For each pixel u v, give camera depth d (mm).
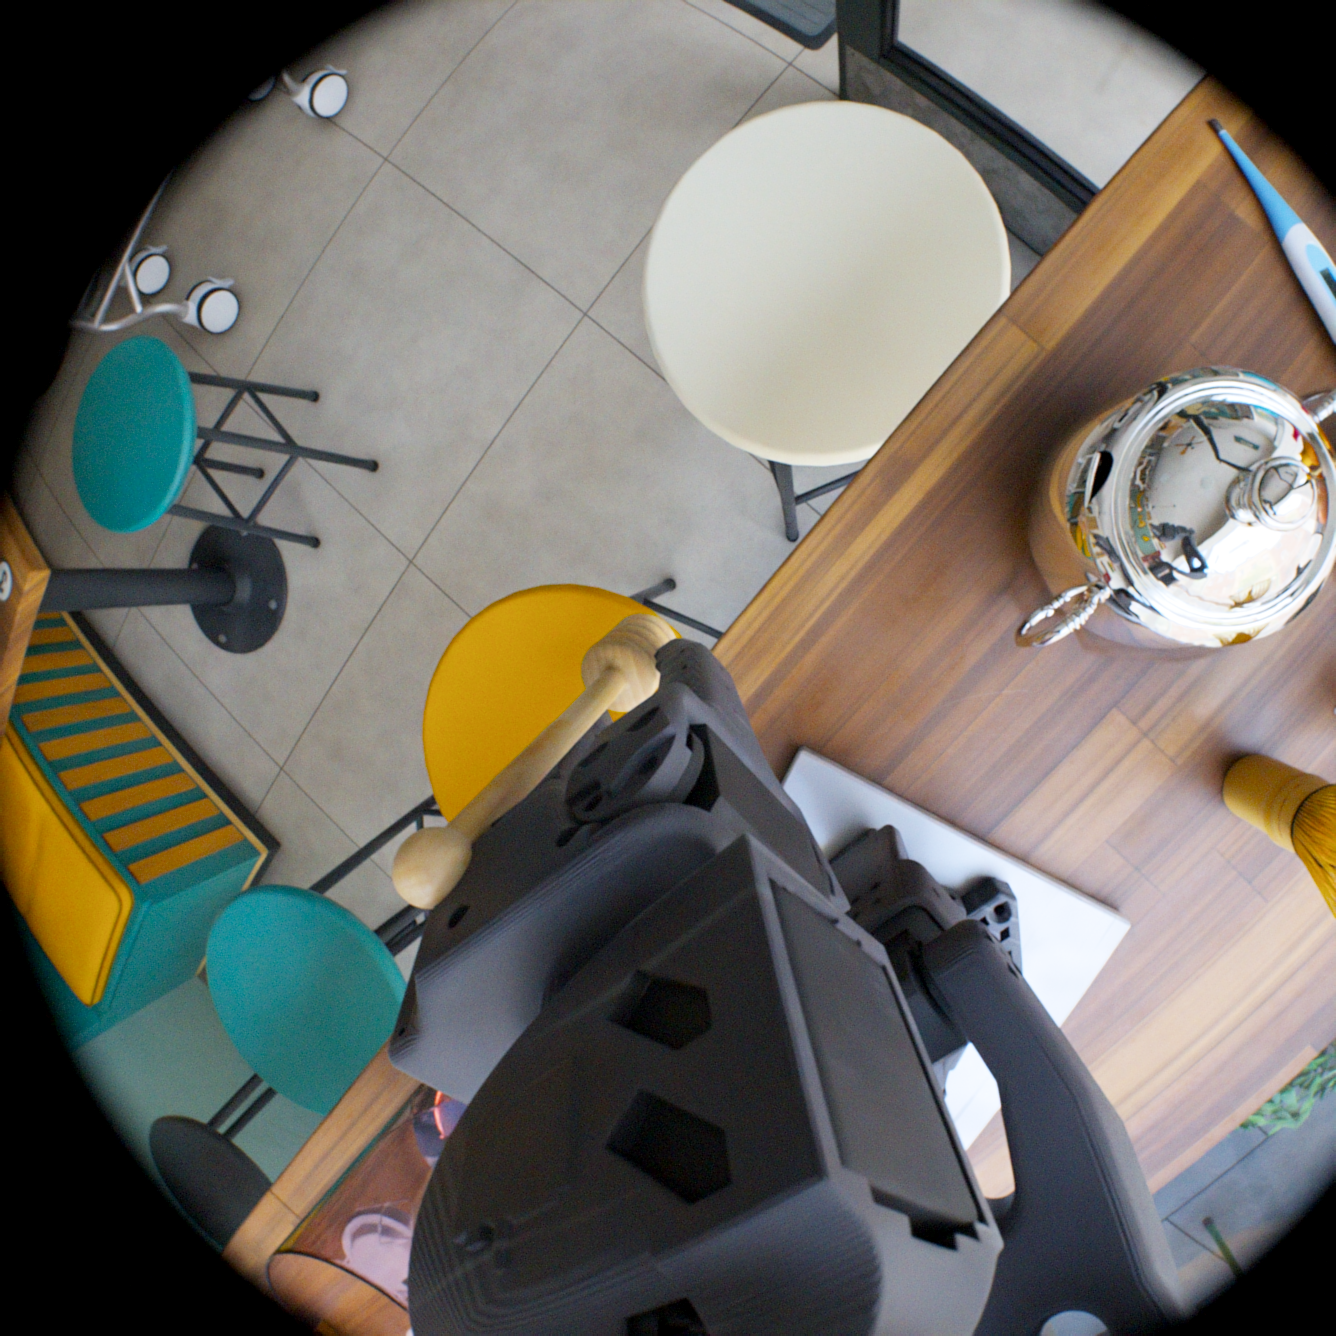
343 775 1433
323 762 1437
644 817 80
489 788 116
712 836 81
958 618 281
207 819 1340
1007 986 153
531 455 1267
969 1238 52
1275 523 161
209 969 748
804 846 109
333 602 1377
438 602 1339
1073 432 227
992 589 277
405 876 95
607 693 159
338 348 1296
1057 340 259
